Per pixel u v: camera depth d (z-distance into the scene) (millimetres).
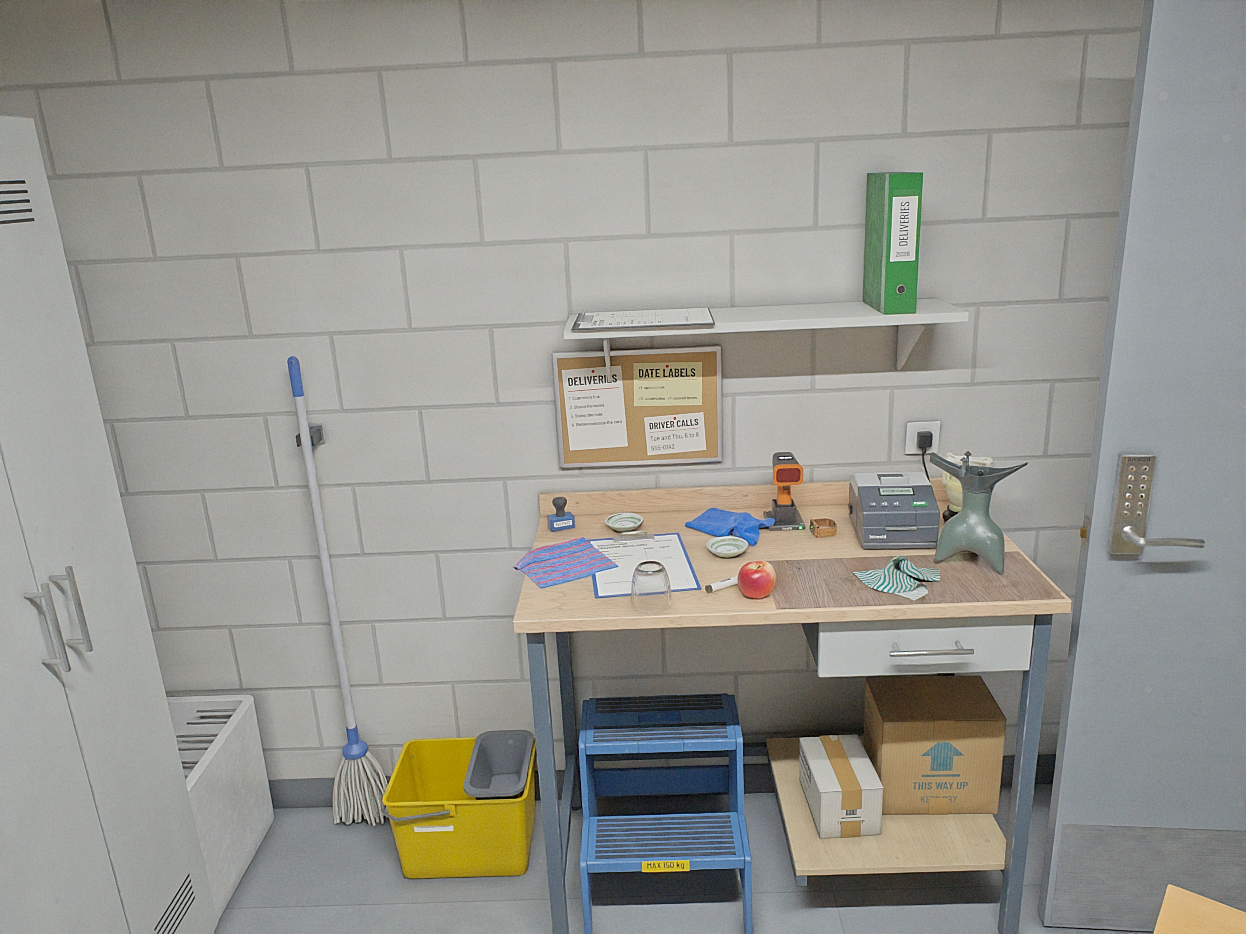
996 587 1907
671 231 2211
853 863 2133
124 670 1866
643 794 2533
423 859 2408
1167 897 1001
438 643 2563
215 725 2596
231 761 2423
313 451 2392
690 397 2317
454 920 2296
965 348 2291
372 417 2362
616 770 2514
